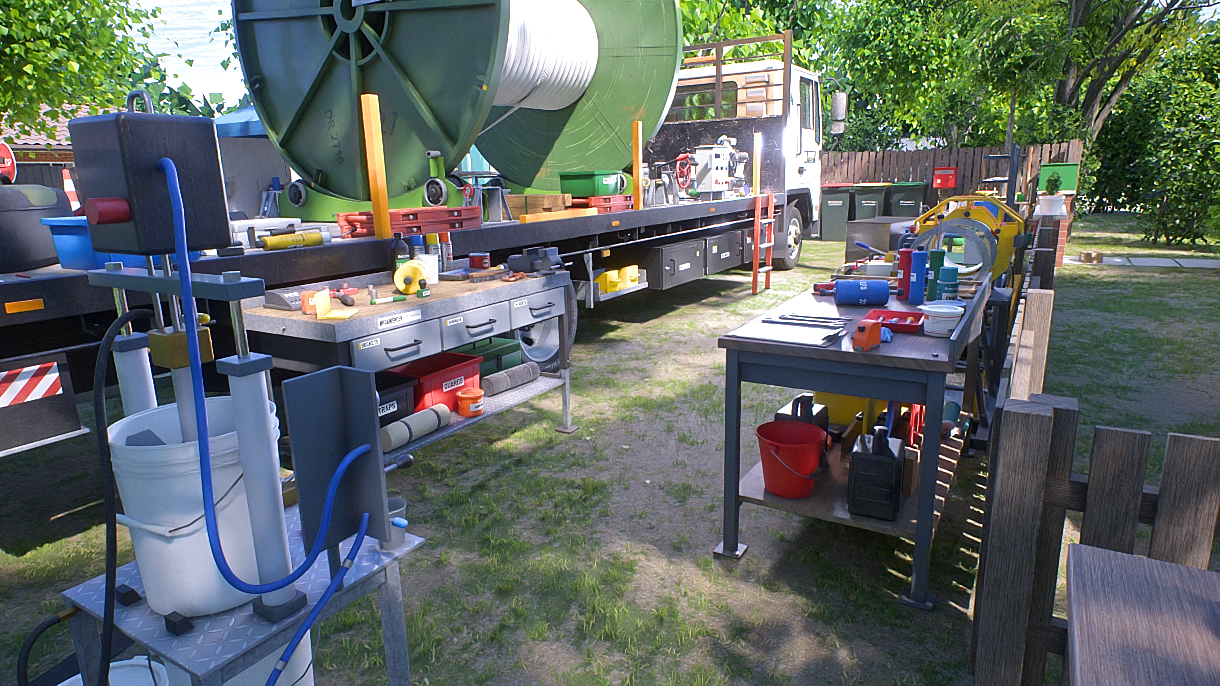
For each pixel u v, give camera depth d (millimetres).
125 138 1186
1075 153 9932
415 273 2814
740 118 7912
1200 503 1386
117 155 1197
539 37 5101
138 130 1198
